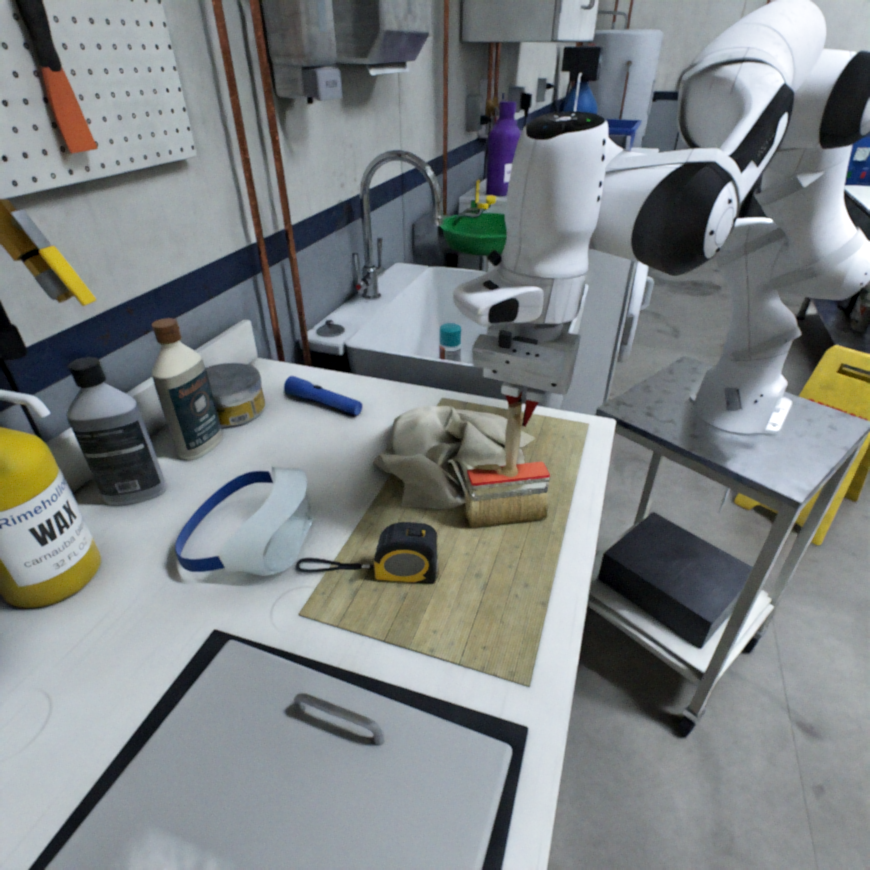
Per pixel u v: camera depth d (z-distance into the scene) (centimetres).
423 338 176.7
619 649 161.1
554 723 52.3
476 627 60.5
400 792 45.7
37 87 65.5
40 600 62.3
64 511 60.9
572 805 128.3
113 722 52.5
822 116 69.9
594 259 199.2
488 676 56.1
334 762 47.5
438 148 194.5
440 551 69.6
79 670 56.9
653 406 123.3
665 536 153.3
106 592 64.9
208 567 64.1
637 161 53.2
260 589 65.1
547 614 62.2
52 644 59.3
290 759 47.8
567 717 52.8
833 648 161.8
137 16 75.8
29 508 57.0
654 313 363.4
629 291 201.2
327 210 133.6
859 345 281.3
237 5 95.0
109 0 71.8
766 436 113.8
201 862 41.9
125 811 44.7
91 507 76.8
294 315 128.5
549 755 49.9
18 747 50.8
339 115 130.9
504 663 57.0
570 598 64.0
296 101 114.7
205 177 95.1
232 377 94.2
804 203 87.7
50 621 61.7
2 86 62.2
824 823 125.9
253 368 96.5
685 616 135.6
